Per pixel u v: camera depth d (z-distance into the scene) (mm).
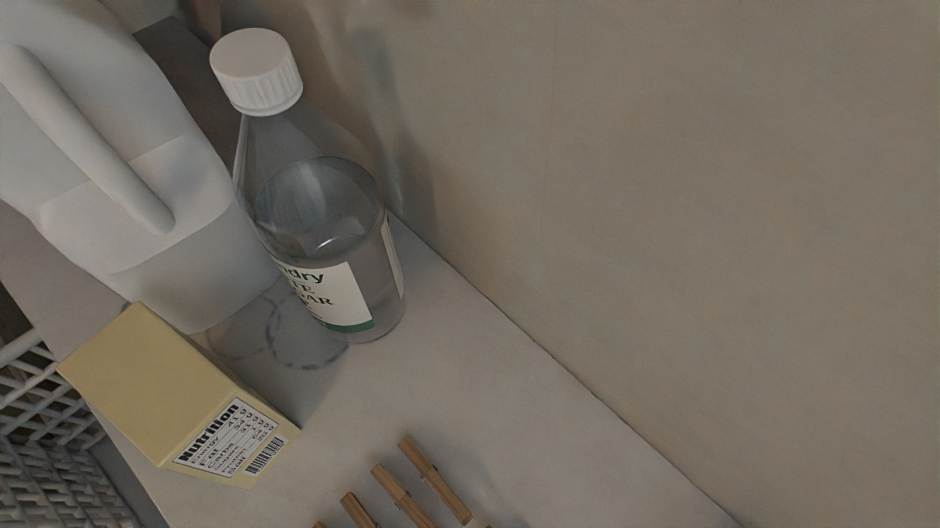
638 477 371
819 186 155
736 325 224
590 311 316
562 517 356
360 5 279
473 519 354
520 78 222
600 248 263
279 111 221
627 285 267
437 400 392
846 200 152
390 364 404
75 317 414
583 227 262
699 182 187
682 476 372
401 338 415
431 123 308
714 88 159
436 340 415
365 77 332
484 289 428
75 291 424
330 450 372
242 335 411
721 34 147
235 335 411
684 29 154
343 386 395
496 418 387
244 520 349
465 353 411
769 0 132
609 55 180
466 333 419
